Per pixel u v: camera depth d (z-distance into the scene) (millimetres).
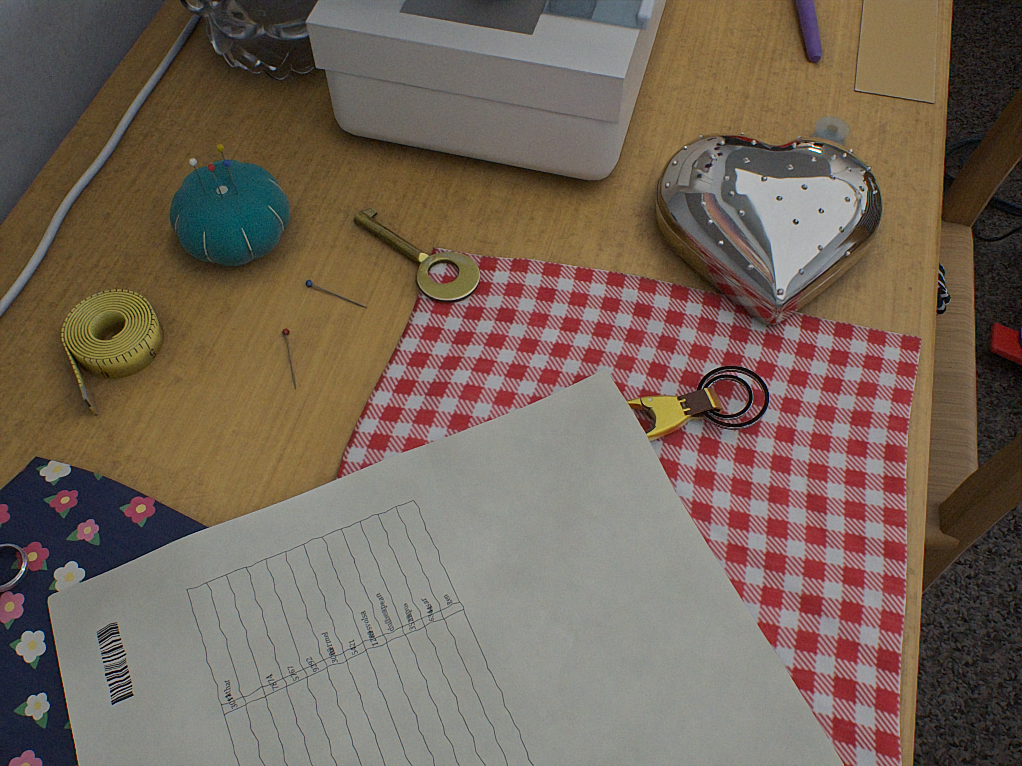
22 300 525
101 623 426
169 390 494
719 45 633
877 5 652
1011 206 1552
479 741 398
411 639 421
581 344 505
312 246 544
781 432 476
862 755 394
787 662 416
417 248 534
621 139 543
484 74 508
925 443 475
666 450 471
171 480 466
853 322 513
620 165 575
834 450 471
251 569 437
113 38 658
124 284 530
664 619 425
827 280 506
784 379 492
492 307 516
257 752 397
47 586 437
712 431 475
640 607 428
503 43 501
